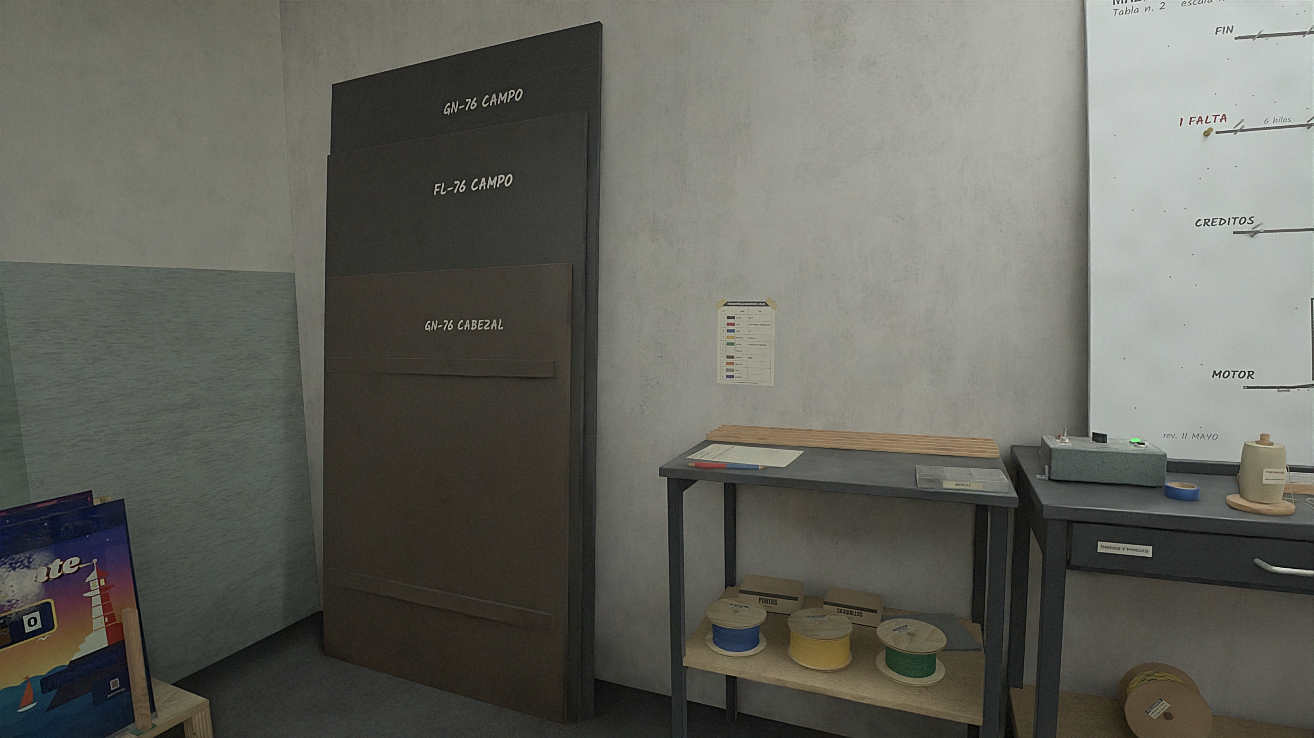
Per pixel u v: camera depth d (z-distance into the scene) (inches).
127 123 68.91
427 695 71.54
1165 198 46.16
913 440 54.55
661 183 65.57
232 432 80.64
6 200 59.47
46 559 52.66
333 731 65.27
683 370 66.50
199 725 62.07
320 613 91.74
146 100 70.59
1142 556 36.70
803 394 61.77
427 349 73.05
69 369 64.53
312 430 89.82
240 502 81.68
